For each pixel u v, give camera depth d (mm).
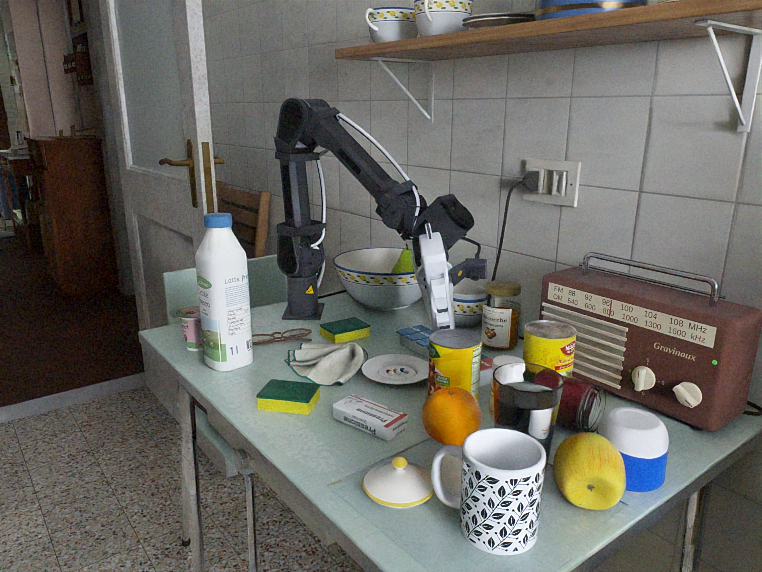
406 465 669
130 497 1879
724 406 779
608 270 956
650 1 910
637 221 989
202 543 1290
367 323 1212
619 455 637
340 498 666
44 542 1682
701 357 776
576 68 1029
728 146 858
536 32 849
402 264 1328
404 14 1183
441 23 1079
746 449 793
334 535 632
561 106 1066
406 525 622
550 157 1103
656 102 929
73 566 1594
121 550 1653
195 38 1579
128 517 1787
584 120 1034
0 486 1931
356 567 1595
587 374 920
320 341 1117
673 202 935
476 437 619
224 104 2201
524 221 1178
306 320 1228
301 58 1726
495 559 575
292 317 1229
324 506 652
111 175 3688
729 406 790
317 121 1088
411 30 1205
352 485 688
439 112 1314
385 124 1472
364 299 1259
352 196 1641
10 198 5720
